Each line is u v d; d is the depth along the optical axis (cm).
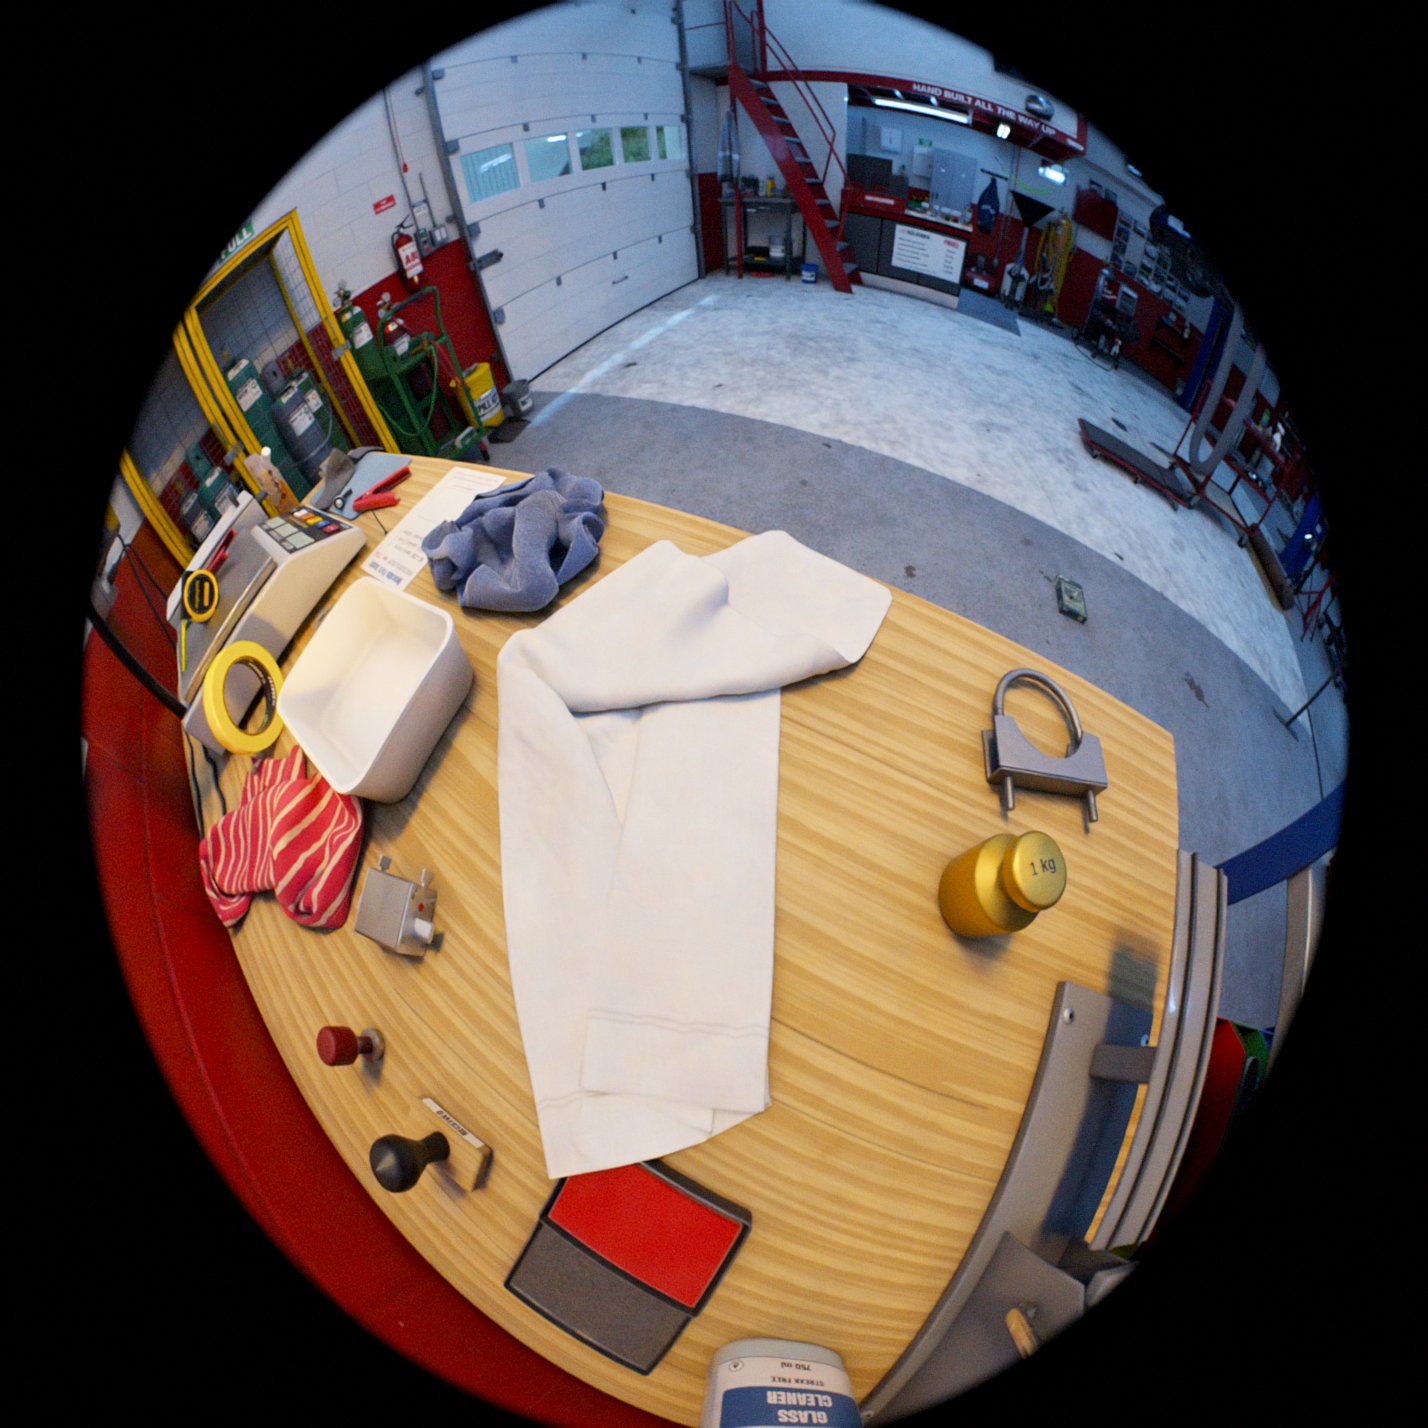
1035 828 25.3
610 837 26.8
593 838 26.4
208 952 19.4
